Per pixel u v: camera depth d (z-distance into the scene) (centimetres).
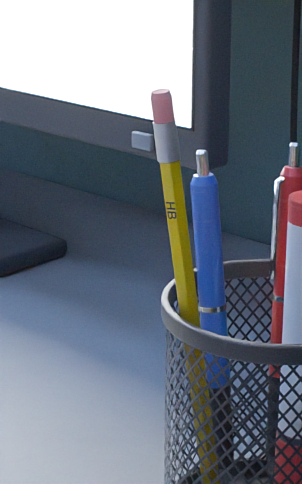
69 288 67.2
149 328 61.7
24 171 91.1
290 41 70.0
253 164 74.5
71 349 59.2
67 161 87.2
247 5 71.6
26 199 83.8
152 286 67.5
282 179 41.9
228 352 36.8
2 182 88.0
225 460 43.5
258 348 36.4
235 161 75.5
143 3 50.4
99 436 50.6
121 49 52.1
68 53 54.6
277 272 42.7
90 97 54.3
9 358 58.1
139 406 53.2
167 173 37.0
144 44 51.0
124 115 53.0
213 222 41.0
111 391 54.7
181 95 50.2
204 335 37.2
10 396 54.2
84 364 57.5
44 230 77.2
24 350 59.1
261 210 75.0
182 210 37.6
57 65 55.4
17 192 85.5
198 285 42.0
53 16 54.7
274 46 70.9
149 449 49.5
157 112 36.3
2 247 70.4
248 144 74.4
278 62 71.0
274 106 72.1
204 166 40.7
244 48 72.6
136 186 82.6
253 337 60.6
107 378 56.0
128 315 63.4
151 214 80.5
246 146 74.5
